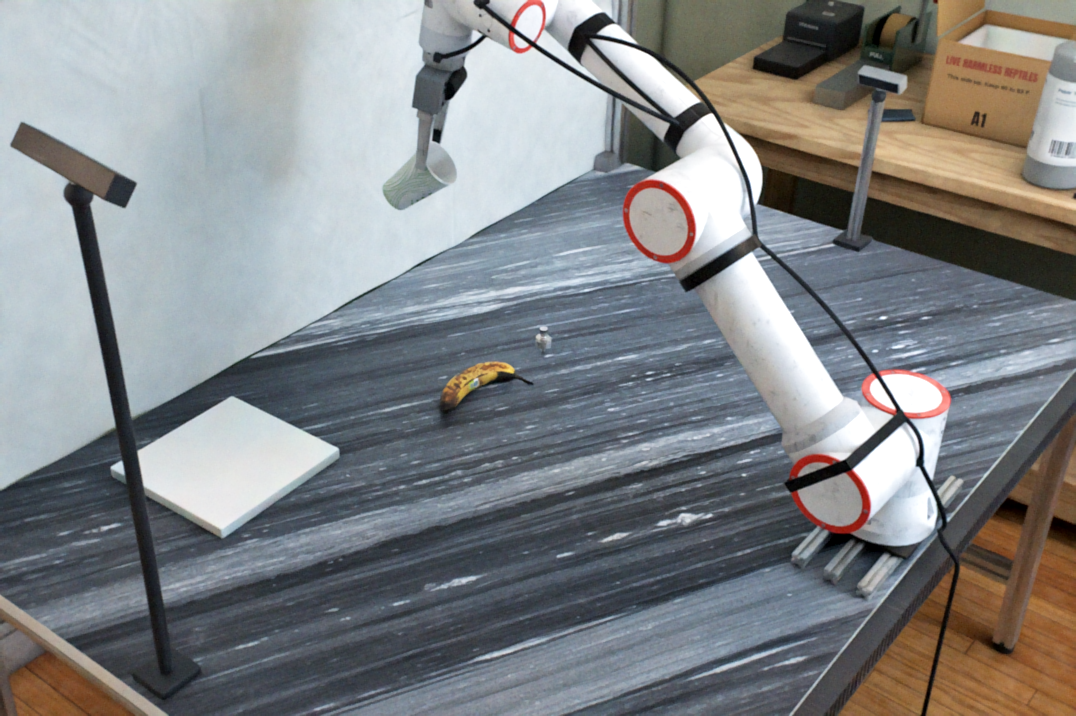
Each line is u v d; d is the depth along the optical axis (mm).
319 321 2420
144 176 1996
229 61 2057
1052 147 2769
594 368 2299
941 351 2365
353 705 1639
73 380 2026
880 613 1799
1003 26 3174
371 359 2312
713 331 2412
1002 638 2909
